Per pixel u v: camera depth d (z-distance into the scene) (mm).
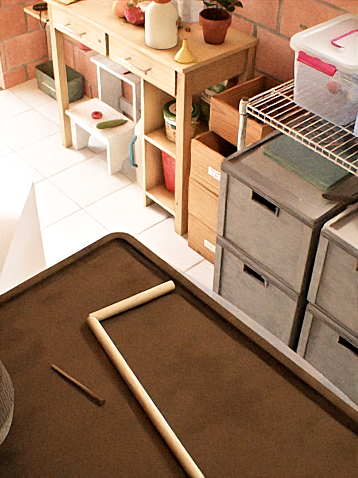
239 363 471
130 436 426
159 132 2925
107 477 404
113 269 538
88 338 485
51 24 3070
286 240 2150
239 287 2489
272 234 2192
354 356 2147
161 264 535
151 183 3121
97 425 431
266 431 431
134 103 3218
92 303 511
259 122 2658
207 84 2627
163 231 3066
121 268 539
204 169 2643
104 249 553
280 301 2328
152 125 2914
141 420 435
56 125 3703
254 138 2475
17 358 470
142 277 532
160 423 426
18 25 3807
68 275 532
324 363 2290
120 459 413
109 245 556
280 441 425
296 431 431
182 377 462
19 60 3950
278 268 2250
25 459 411
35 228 2417
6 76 3946
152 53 2545
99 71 3331
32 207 2357
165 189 3131
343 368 2220
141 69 2607
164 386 456
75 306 508
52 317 499
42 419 433
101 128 3209
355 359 2150
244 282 2449
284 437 427
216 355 476
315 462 414
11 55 3891
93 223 3097
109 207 3183
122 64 2757
